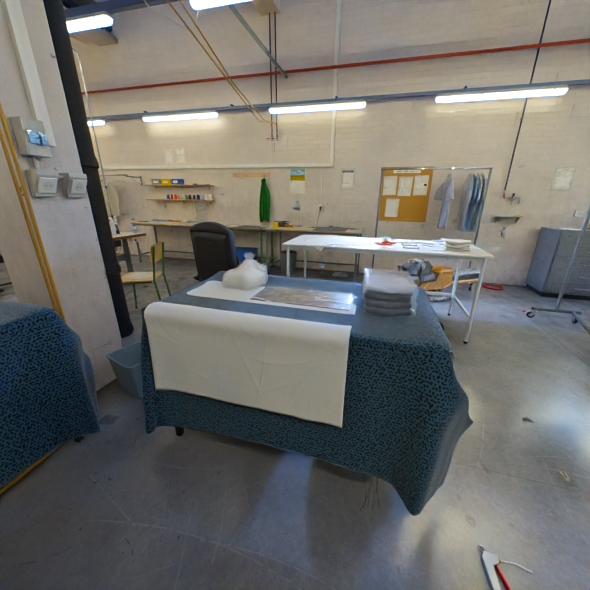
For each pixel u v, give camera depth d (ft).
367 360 3.427
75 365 4.365
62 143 5.038
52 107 4.834
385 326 3.686
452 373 3.115
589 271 12.024
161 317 4.037
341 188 15.446
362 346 3.375
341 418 3.740
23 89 4.431
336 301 4.563
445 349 3.133
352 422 3.784
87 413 4.476
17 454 3.892
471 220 12.709
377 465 3.809
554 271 12.368
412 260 11.773
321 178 15.524
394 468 3.670
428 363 3.182
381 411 3.620
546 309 10.252
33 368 4.024
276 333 3.590
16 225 4.839
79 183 5.165
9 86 4.266
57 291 5.201
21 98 4.418
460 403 3.214
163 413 4.592
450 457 3.805
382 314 4.045
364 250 8.327
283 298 4.661
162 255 10.250
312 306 4.353
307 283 5.447
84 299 5.705
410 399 3.387
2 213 4.838
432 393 3.195
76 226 5.413
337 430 3.897
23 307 4.101
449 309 10.546
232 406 4.312
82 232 5.533
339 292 5.031
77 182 5.122
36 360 4.039
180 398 4.503
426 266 11.641
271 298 4.652
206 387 4.259
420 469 3.294
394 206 14.991
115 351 6.204
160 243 9.984
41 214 4.834
